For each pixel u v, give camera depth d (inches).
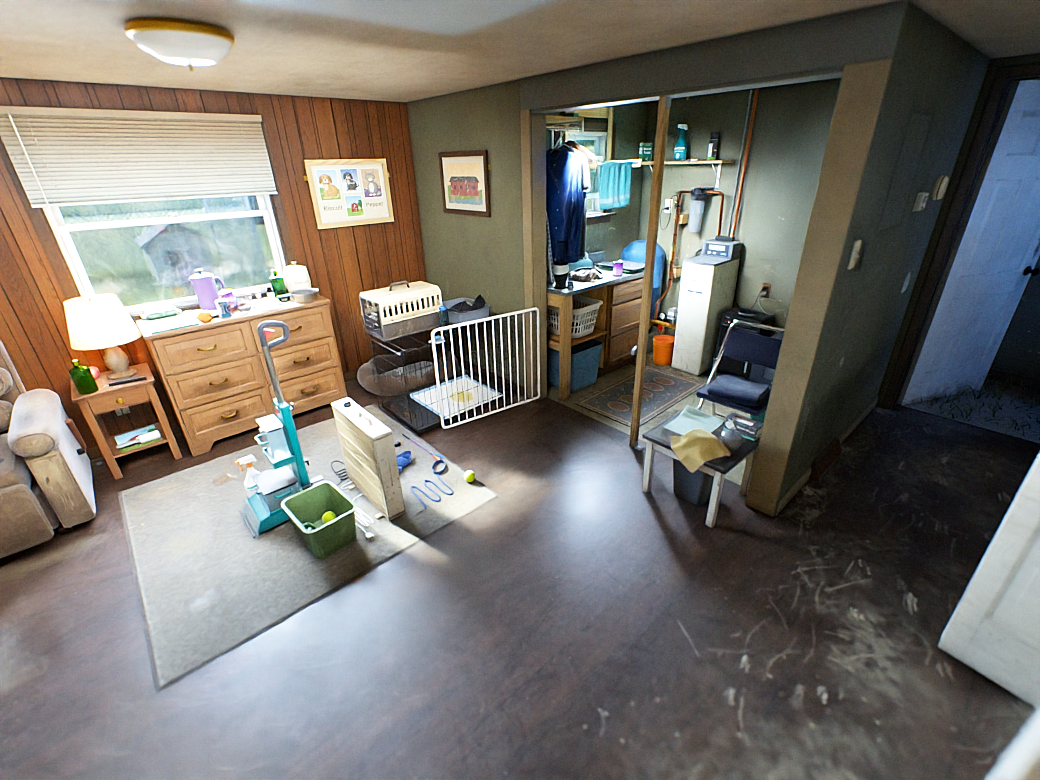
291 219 135.03
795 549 87.95
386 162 147.98
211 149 117.36
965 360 136.08
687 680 66.40
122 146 106.43
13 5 53.79
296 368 131.62
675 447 93.14
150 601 80.51
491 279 142.06
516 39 74.56
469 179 134.86
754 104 134.61
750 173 143.08
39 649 73.13
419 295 124.33
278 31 66.77
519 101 112.74
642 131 162.28
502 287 139.31
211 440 122.94
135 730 62.19
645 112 160.34
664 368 165.05
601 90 95.32
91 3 53.81
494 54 84.50
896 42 61.85
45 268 105.25
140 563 88.37
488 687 66.18
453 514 98.63
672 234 168.11
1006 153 108.93
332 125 134.65
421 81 110.02
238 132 119.75
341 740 60.51
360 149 141.66
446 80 109.57
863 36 63.91
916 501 99.20
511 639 72.75
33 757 59.59
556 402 143.77
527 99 110.11
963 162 108.91
